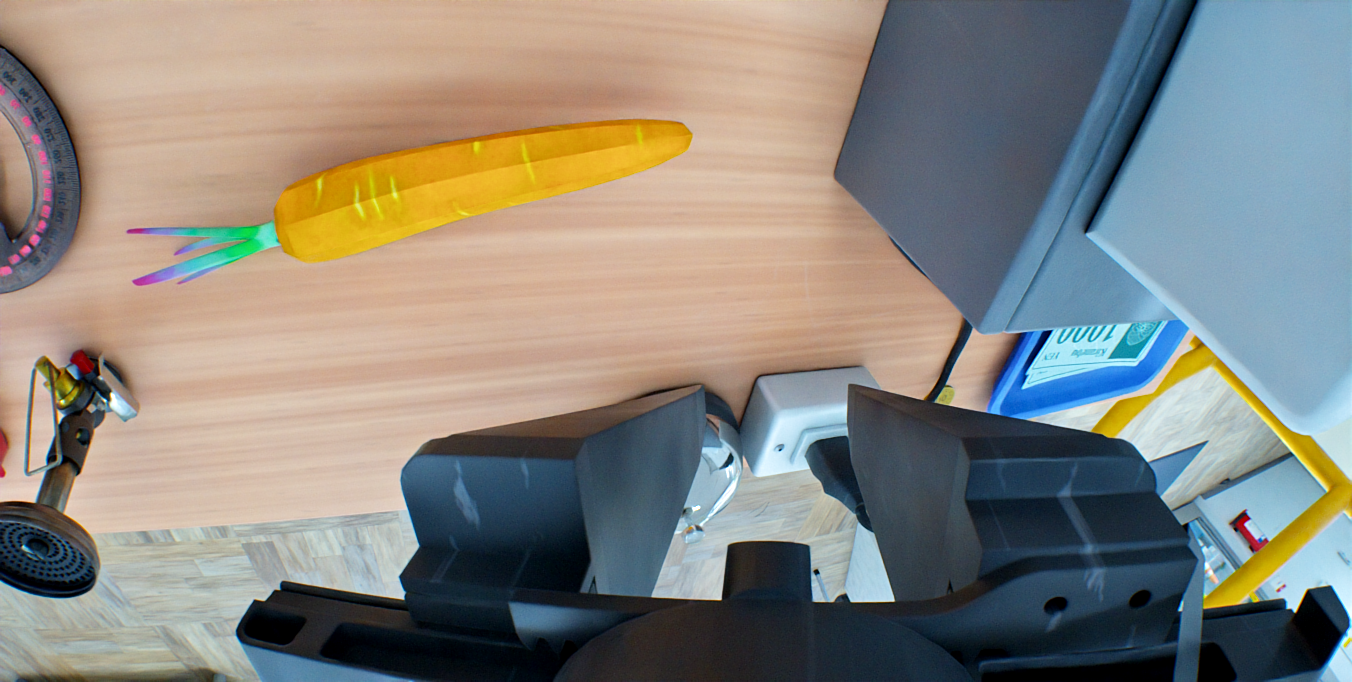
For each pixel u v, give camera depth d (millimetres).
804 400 335
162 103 172
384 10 180
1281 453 5238
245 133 189
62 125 155
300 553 1689
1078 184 170
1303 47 110
